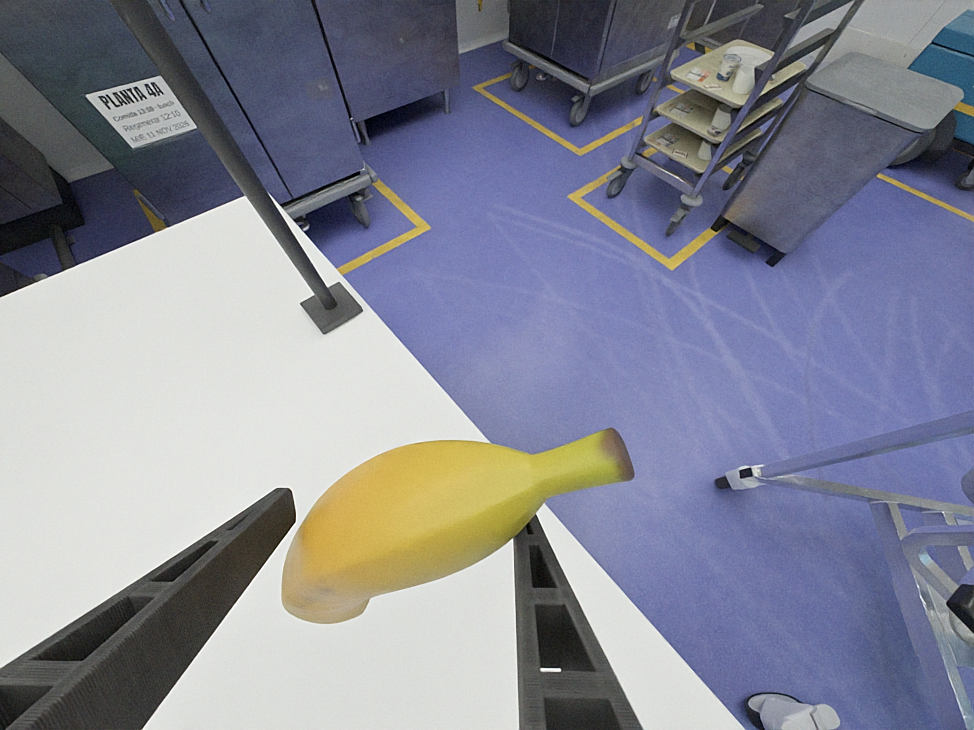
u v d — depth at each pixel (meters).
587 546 1.000
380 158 1.888
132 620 0.059
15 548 0.318
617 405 1.218
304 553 0.085
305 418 0.386
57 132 1.606
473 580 0.316
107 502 0.338
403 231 1.614
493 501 0.066
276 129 1.113
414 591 0.310
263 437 0.374
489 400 1.213
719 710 0.278
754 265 1.573
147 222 1.594
